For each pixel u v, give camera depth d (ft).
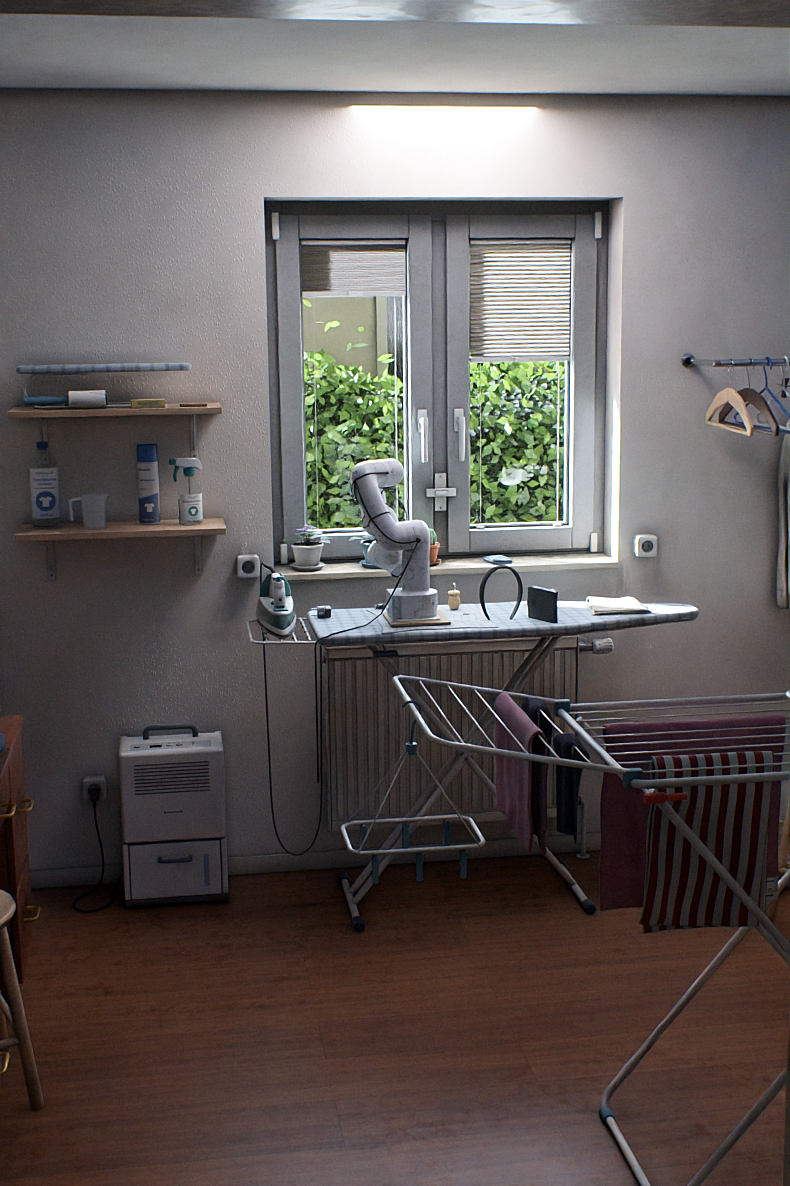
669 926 9.304
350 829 15.260
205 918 14.330
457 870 15.480
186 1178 10.034
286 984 12.905
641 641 15.679
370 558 14.146
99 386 14.338
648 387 15.186
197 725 15.101
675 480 15.412
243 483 14.724
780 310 15.253
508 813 9.864
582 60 12.567
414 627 13.718
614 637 15.624
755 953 13.416
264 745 15.249
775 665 15.966
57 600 14.651
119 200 14.054
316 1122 10.706
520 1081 11.241
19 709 14.790
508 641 15.154
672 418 15.285
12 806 10.848
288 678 15.159
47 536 13.811
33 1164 10.221
